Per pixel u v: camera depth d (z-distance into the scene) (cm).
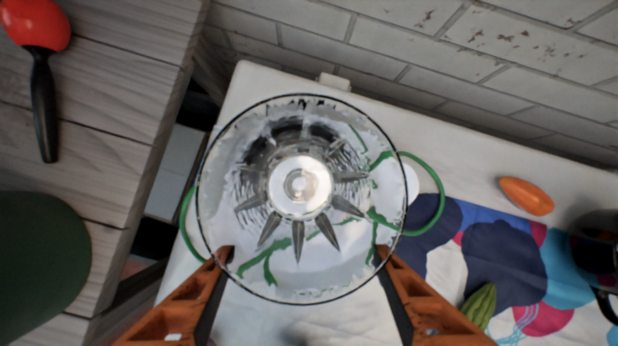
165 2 36.9
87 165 34.6
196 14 37.0
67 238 30.3
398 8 33.1
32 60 35.2
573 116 45.4
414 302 9.5
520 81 40.3
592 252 34.3
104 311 40.4
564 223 40.9
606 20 26.9
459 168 40.6
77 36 35.9
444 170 40.4
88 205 34.2
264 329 37.0
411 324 8.7
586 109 42.4
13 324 24.7
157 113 35.6
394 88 53.9
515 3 27.9
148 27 36.5
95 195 34.3
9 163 34.0
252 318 37.0
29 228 26.7
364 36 40.4
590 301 40.0
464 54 37.9
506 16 29.8
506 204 40.6
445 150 40.7
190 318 8.7
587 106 41.6
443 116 60.3
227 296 37.0
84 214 34.1
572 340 39.3
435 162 40.5
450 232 39.6
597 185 41.7
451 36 35.2
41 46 31.7
